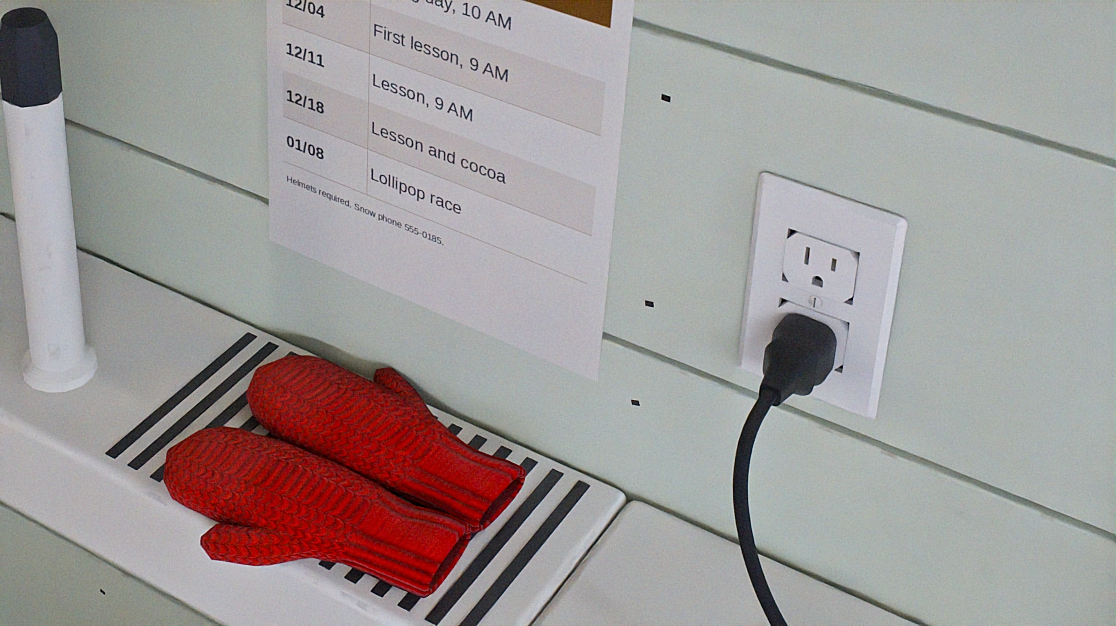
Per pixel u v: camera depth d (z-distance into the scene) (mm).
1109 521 793
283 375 1005
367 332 1030
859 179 801
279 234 1040
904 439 841
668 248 879
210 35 1011
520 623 872
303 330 1062
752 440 789
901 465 847
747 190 838
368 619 882
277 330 1076
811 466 879
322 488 925
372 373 1041
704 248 866
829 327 831
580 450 967
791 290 838
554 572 900
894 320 819
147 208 1104
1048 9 719
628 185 878
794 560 909
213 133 1042
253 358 1050
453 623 871
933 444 832
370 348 1034
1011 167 755
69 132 1120
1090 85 721
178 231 1095
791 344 821
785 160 820
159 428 997
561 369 952
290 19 968
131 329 1076
